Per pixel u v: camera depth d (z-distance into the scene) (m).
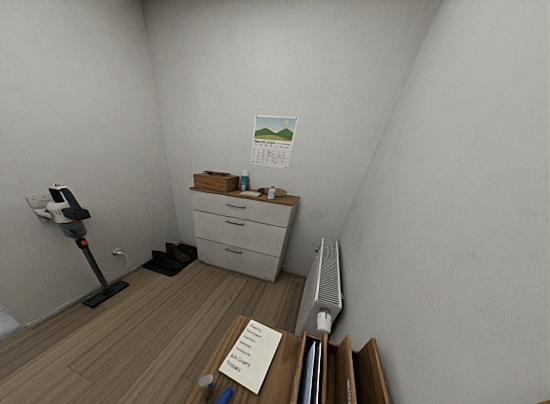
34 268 0.992
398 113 0.826
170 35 1.116
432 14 0.762
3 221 0.844
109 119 1.106
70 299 1.203
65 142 0.957
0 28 0.697
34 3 0.749
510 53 0.296
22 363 0.890
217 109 1.237
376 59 0.878
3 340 0.980
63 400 0.777
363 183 1.088
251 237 1.373
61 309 1.161
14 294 0.950
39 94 0.831
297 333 0.857
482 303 0.217
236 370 0.394
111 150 1.166
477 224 0.257
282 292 1.491
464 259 0.260
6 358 0.904
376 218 0.673
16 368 0.869
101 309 1.206
